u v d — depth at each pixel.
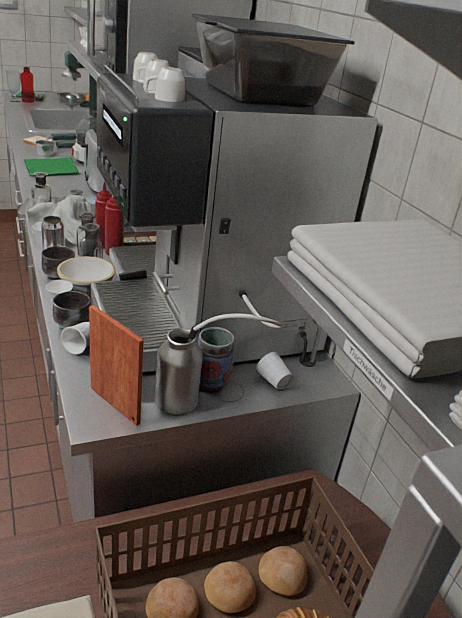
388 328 0.705
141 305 1.372
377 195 1.189
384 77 1.129
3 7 3.286
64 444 1.778
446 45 0.780
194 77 1.279
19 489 2.036
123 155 1.026
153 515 0.921
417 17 0.741
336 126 1.105
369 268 0.788
